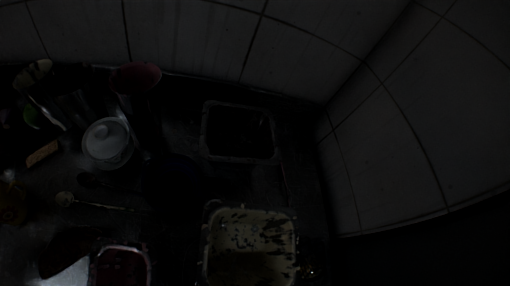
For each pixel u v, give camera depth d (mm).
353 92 409
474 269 94
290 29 314
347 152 415
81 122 270
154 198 312
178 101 473
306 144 544
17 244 155
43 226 203
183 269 272
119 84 282
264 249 334
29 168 234
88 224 249
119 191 307
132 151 336
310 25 302
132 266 243
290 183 447
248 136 479
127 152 339
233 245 325
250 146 470
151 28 295
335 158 457
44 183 243
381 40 303
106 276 173
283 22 301
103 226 260
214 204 266
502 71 80
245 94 460
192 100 473
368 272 283
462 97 149
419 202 211
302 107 503
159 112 345
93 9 226
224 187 389
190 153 408
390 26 268
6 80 267
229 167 389
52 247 186
